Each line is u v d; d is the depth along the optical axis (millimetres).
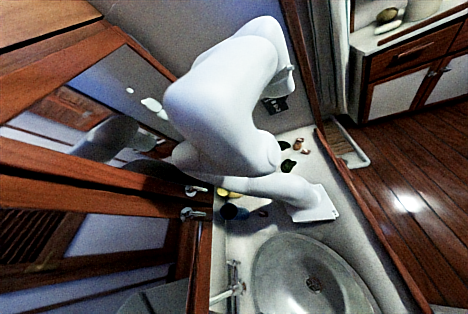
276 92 323
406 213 938
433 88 958
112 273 169
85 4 304
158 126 314
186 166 219
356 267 376
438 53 767
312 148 614
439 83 931
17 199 135
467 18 645
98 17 318
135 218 210
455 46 738
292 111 605
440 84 937
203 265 263
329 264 475
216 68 125
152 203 233
